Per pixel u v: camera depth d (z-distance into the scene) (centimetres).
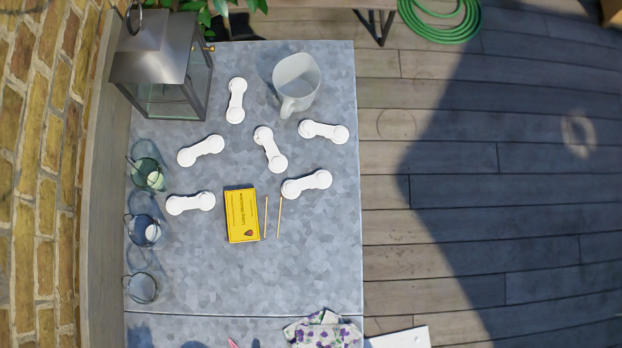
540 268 185.6
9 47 57.2
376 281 185.0
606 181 193.5
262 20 206.0
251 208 100.8
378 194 191.2
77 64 82.6
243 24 205.4
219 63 109.5
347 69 109.5
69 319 77.0
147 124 106.4
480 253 186.8
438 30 204.5
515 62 204.1
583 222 189.6
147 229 99.9
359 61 202.3
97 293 84.1
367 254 186.5
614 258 186.2
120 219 99.5
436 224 189.0
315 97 108.0
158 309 98.4
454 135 196.4
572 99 201.2
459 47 204.8
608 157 195.9
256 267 100.6
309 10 207.1
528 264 185.9
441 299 183.1
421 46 204.4
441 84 200.9
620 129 198.9
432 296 183.4
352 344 96.8
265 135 104.2
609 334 179.1
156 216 102.4
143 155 105.0
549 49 206.2
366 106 198.3
